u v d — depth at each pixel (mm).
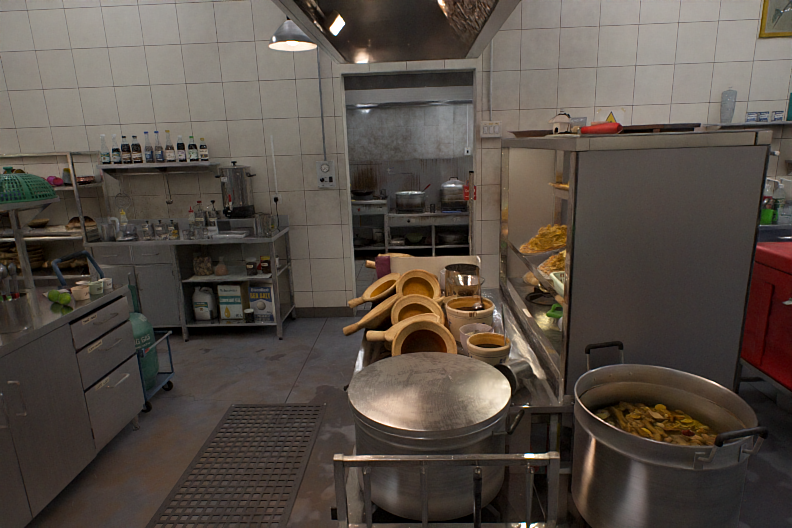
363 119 6904
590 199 1393
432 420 1256
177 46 4020
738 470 1106
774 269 2583
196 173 4267
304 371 3476
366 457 1188
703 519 1107
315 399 3088
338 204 4292
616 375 1447
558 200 2577
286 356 3734
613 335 1489
